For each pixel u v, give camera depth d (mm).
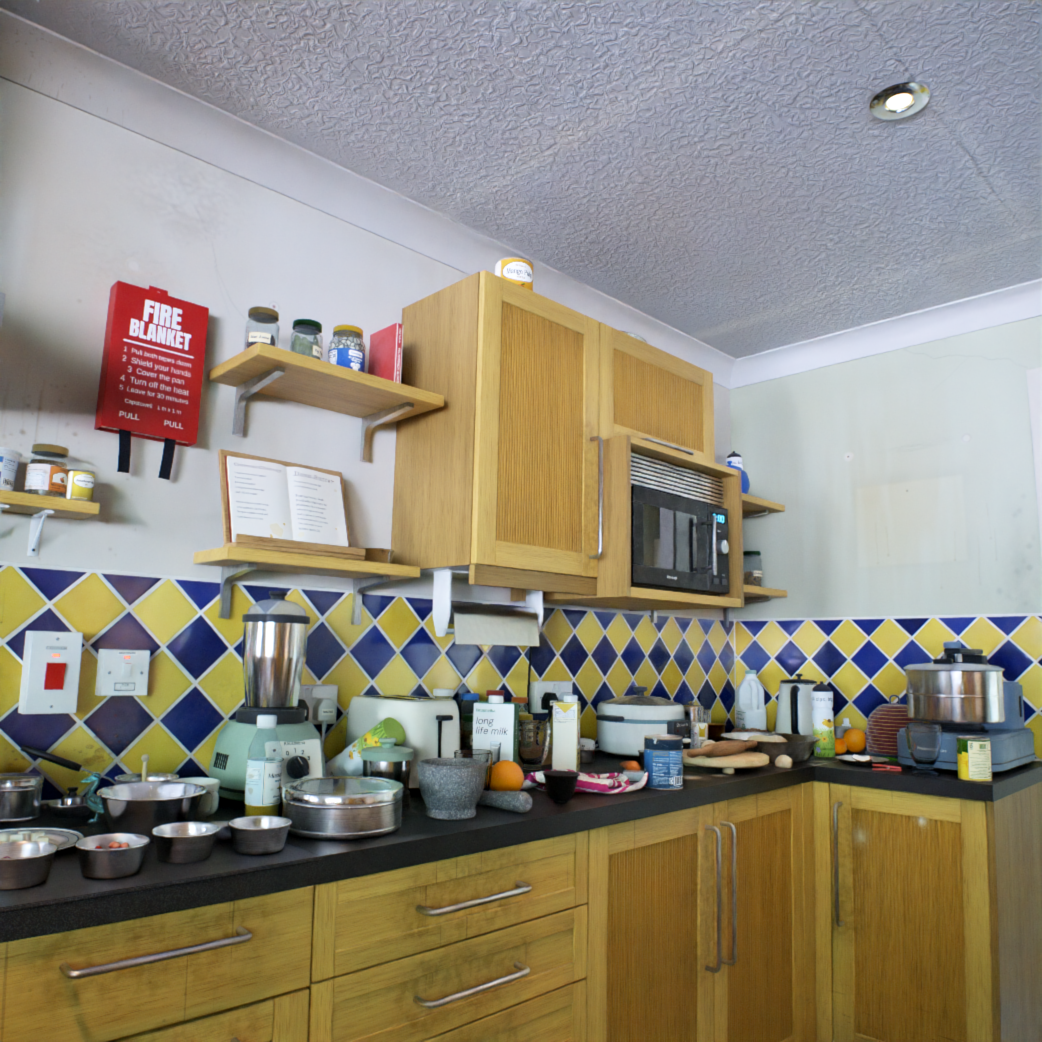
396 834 1301
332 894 1170
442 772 1415
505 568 1864
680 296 2623
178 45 1536
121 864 1001
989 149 1797
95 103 1614
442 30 1496
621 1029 1583
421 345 2051
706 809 1845
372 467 2026
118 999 954
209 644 1685
